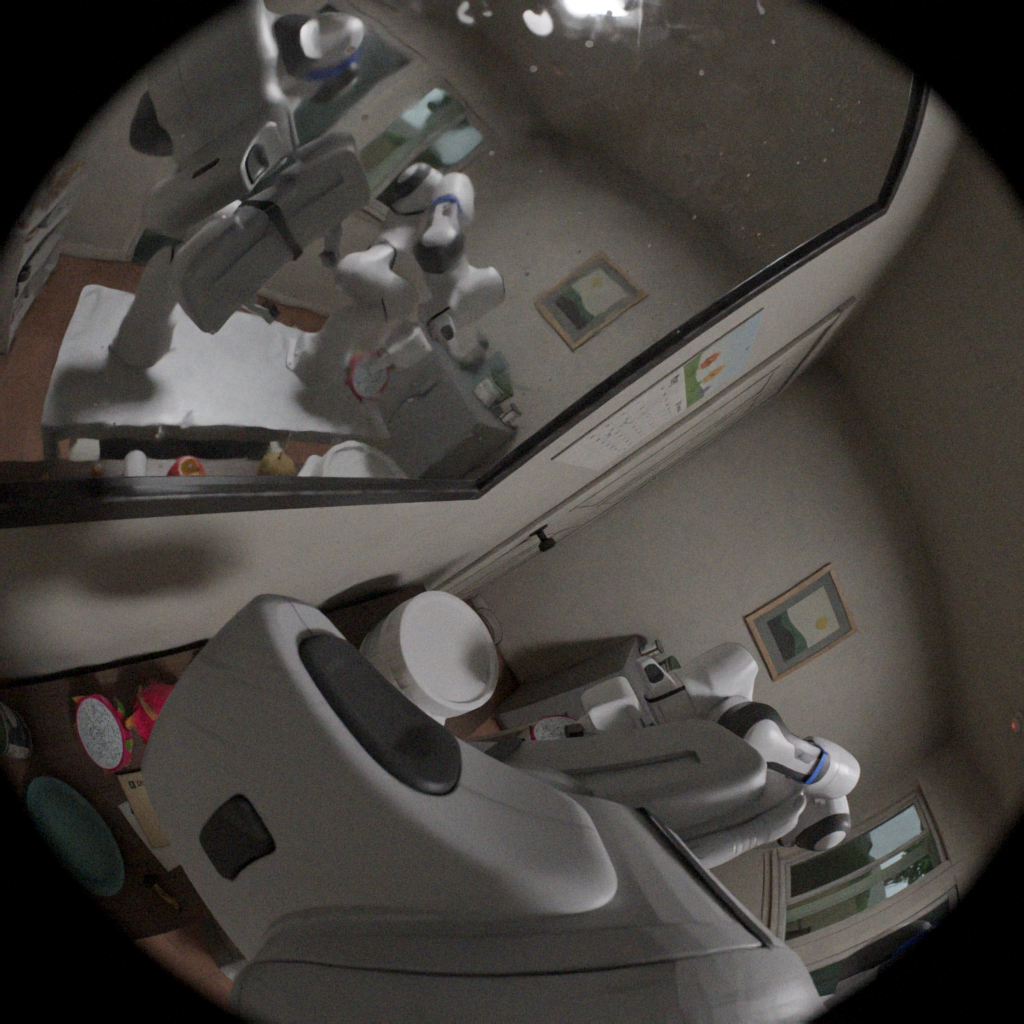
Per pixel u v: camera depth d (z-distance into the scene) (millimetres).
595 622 1883
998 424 352
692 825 76
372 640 537
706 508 1616
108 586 157
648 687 506
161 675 287
